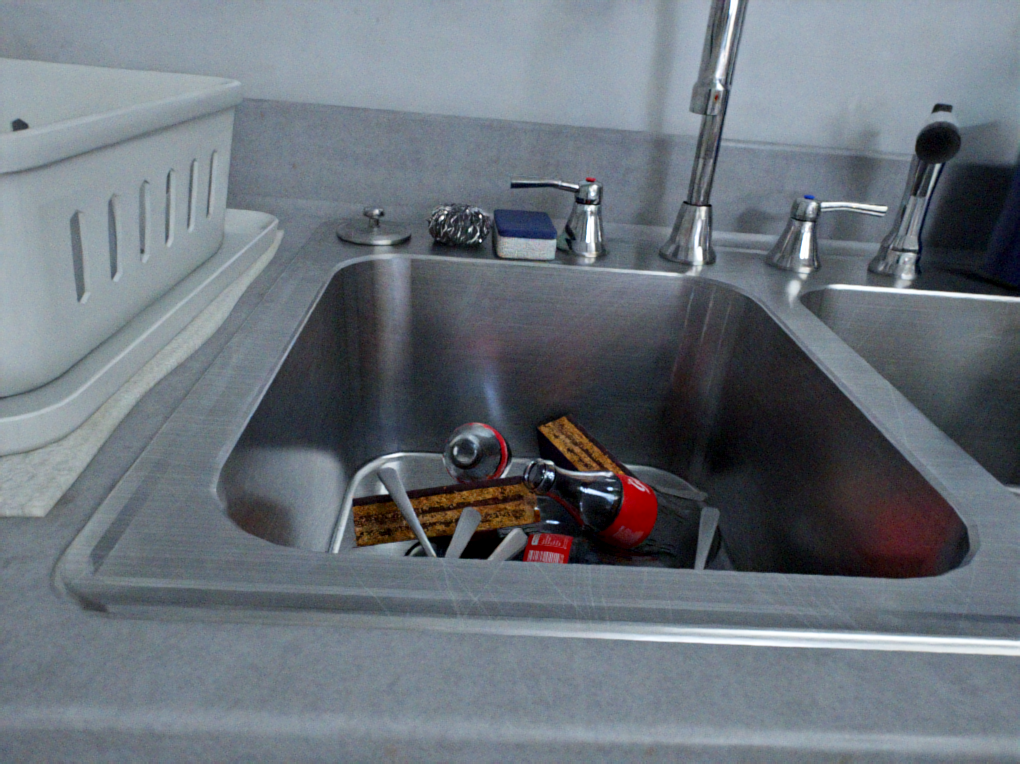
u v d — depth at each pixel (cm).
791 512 52.6
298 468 48.7
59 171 34.9
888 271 71.7
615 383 70.7
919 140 65.7
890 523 41.3
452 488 53.2
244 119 72.7
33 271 34.5
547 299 67.4
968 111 76.7
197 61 72.4
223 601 26.1
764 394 59.2
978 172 77.2
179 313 44.6
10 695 22.5
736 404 64.5
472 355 69.1
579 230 69.1
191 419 37.1
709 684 25.1
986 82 75.5
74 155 35.9
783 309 60.5
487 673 24.8
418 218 76.8
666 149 75.2
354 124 73.2
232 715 22.6
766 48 73.5
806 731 23.8
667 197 77.3
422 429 71.7
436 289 66.7
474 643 25.9
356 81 73.6
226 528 30.0
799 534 51.1
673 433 71.9
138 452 34.7
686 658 26.1
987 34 73.6
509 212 71.4
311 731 22.6
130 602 25.8
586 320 68.2
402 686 24.0
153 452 34.1
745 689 25.1
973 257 80.7
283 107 72.4
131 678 23.4
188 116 47.2
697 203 69.1
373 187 75.9
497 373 69.9
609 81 74.3
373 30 71.7
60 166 34.9
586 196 68.2
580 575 29.2
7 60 57.5
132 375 40.0
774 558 54.3
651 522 54.4
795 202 70.2
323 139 73.7
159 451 34.2
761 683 25.4
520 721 23.2
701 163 67.7
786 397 55.4
